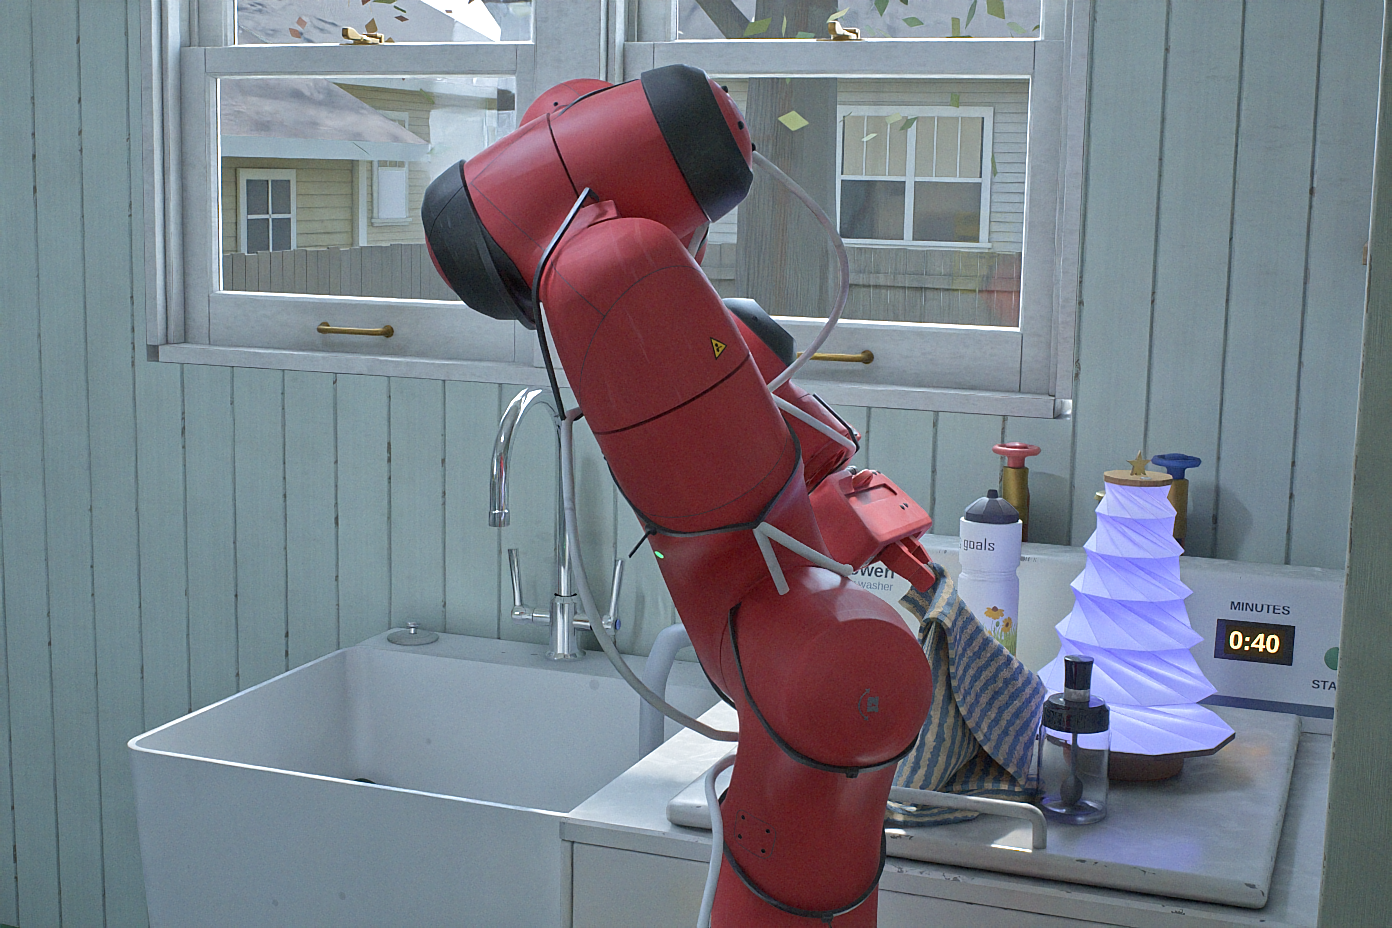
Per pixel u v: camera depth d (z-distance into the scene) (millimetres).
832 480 1545
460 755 2384
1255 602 1949
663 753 1805
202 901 1982
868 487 1636
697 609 1205
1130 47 2095
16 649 2784
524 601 2465
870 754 1100
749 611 1168
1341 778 460
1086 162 2132
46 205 2655
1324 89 2028
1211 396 2116
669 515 1132
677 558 1170
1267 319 2082
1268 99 2050
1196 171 2088
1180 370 2124
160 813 1979
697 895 1583
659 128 1148
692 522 1128
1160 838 1524
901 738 1104
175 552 2655
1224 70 2063
